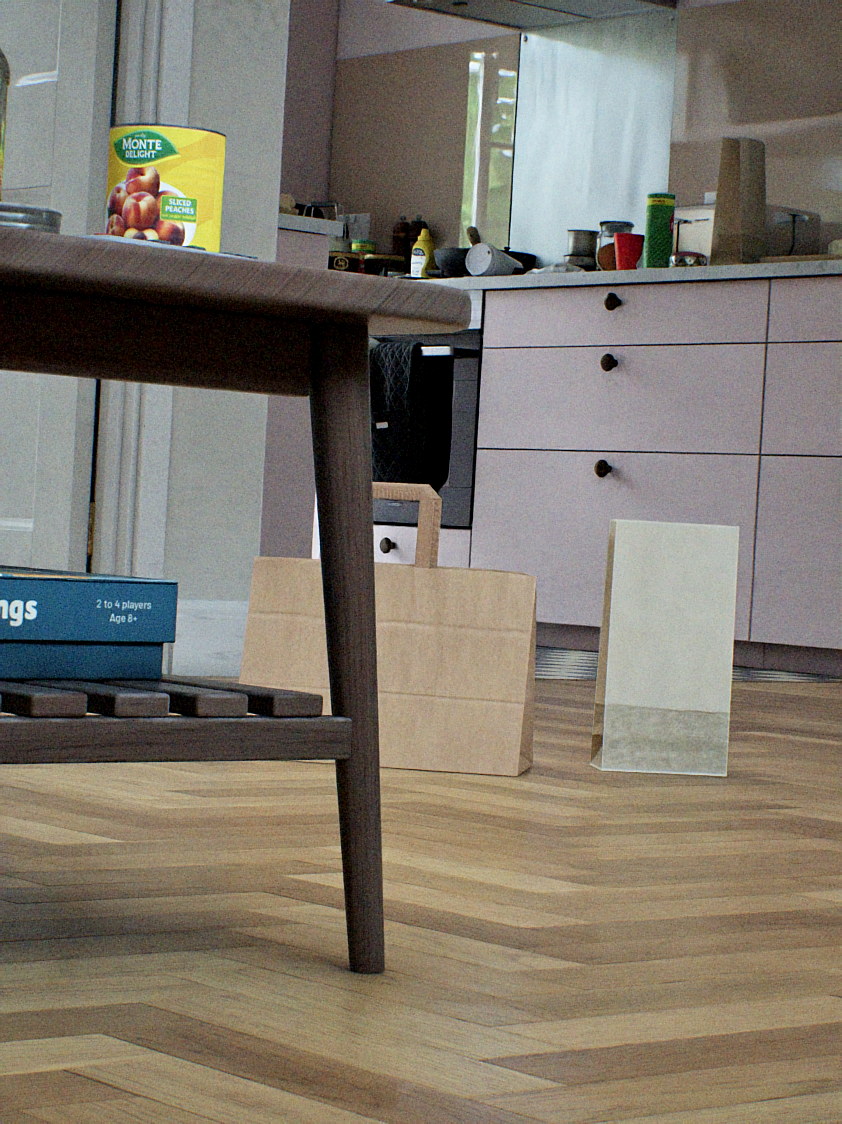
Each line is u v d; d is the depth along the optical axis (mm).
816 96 6933
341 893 2069
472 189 7916
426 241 7648
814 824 2785
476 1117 1307
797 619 6100
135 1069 1375
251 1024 1514
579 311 6662
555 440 6711
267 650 3217
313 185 8384
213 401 4742
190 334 1646
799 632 6094
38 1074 1350
